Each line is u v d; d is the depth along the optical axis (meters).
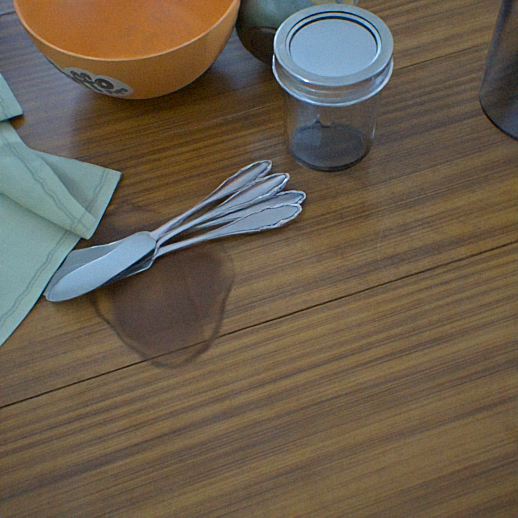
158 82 0.506
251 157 0.533
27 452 0.419
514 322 0.453
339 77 0.447
